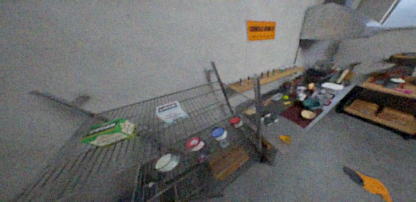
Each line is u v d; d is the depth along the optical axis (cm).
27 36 29.7
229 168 88.7
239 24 63.3
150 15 40.9
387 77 162.7
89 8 32.8
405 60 143.0
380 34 146.8
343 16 76.3
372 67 170.4
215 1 50.3
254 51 82.0
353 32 76.9
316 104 104.2
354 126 171.8
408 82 146.1
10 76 31.5
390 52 148.7
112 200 81.3
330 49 178.0
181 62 56.3
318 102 101.6
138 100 54.4
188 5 45.6
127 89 49.3
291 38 99.9
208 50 61.1
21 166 43.0
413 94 119.0
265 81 86.1
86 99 41.2
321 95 109.5
